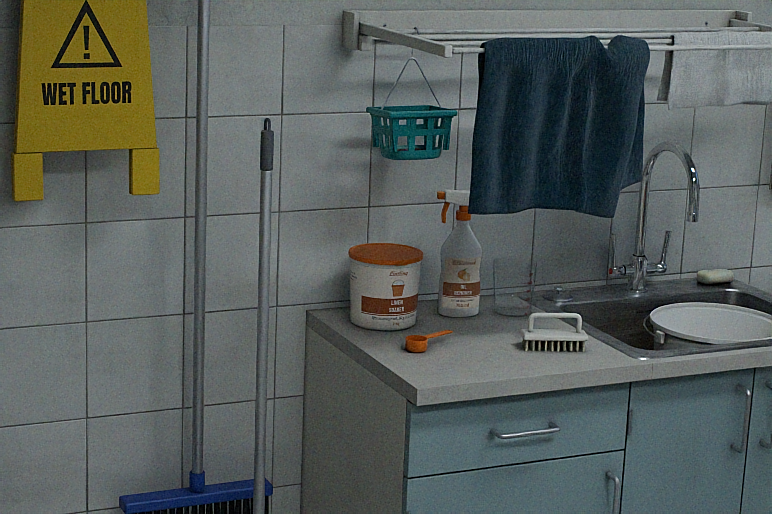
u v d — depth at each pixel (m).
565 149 3.117
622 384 3.195
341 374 3.295
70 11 2.996
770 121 3.842
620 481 3.251
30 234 3.162
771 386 3.332
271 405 3.470
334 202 3.418
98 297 3.250
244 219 3.343
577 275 3.717
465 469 3.088
